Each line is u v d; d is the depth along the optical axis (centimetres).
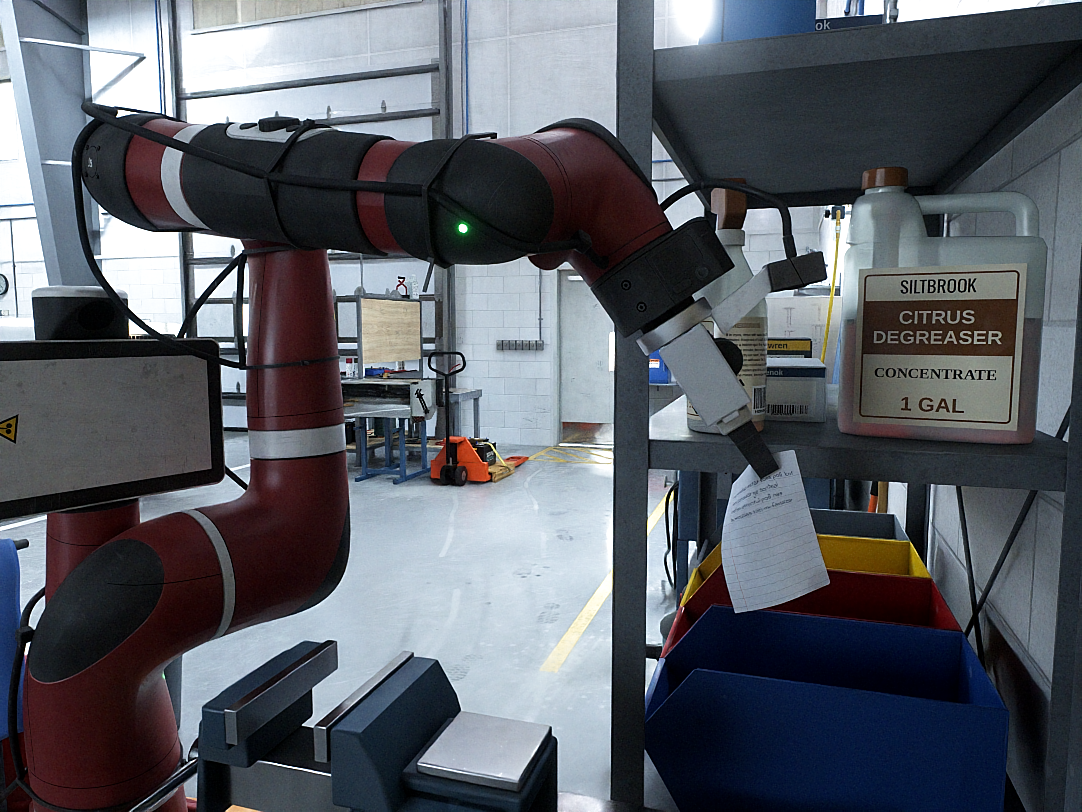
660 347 60.8
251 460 84.9
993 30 68.1
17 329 890.1
